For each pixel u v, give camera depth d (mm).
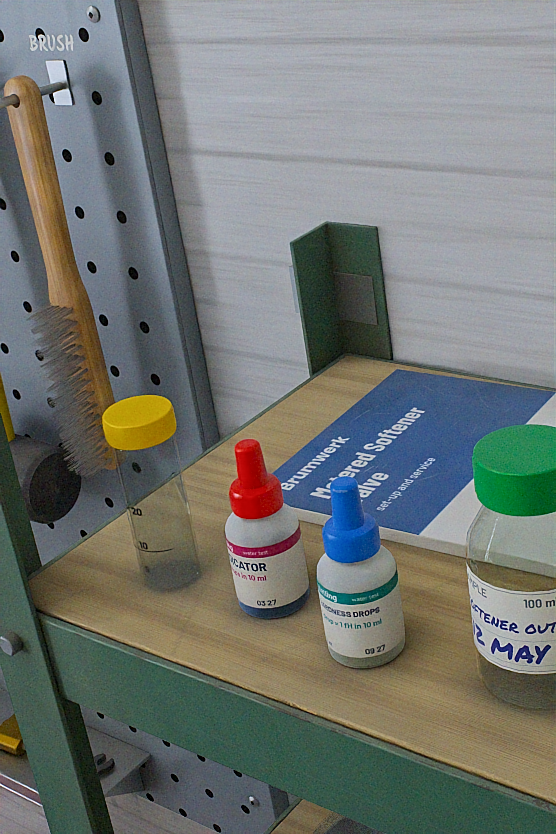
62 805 649
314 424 718
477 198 700
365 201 746
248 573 553
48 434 998
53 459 942
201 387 885
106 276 878
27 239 911
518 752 469
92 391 877
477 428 673
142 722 576
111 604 591
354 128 728
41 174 813
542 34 636
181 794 1111
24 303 945
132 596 594
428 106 693
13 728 1144
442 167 704
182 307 857
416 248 738
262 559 548
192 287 862
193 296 865
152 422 556
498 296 719
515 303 714
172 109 804
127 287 870
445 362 762
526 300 709
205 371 885
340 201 757
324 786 515
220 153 796
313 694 514
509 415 680
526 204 683
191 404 883
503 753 470
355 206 752
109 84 799
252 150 780
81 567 622
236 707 528
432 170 709
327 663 530
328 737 499
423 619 547
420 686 509
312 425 718
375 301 769
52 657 599
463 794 466
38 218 831
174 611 579
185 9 764
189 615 574
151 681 557
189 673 539
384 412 704
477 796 462
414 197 724
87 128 827
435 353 763
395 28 684
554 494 450
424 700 502
